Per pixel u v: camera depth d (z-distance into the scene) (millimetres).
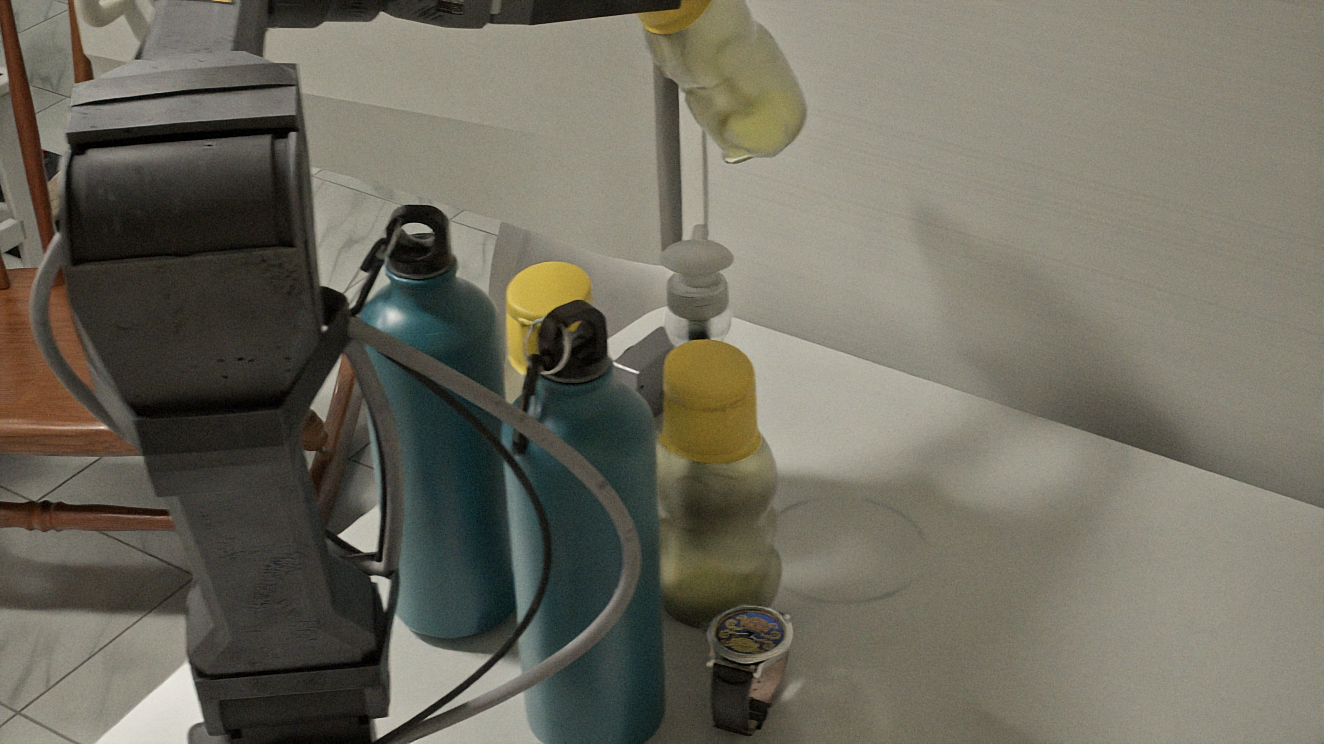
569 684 1037
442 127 1457
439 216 1037
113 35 1493
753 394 1089
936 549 1209
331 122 1488
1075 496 1247
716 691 1064
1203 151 1201
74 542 2815
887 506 1244
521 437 952
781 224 1405
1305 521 1222
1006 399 1370
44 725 2520
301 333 731
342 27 1427
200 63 772
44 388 2475
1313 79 1142
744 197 1412
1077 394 1336
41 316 868
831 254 1394
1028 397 1359
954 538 1217
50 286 844
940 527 1226
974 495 1251
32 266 3219
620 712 1050
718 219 1435
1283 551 1199
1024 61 1239
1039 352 1336
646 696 1057
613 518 852
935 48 1269
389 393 1060
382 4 1066
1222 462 1298
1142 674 1116
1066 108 1238
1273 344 1237
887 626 1154
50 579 2750
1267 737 1075
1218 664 1121
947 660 1130
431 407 1059
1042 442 1294
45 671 2600
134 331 718
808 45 1321
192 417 729
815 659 1133
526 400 966
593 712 1045
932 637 1145
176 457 746
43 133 3826
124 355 723
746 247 1433
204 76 762
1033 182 1276
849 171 1351
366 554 956
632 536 861
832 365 1371
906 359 1401
